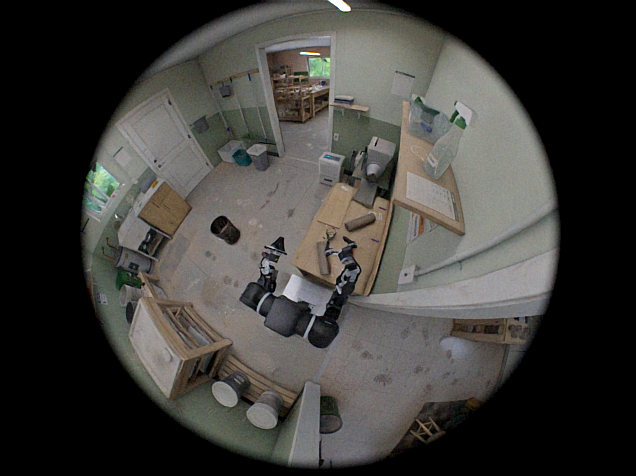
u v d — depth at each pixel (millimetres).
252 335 1335
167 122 1248
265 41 776
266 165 2533
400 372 1083
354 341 1320
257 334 1345
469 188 288
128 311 658
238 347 1248
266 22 518
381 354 1224
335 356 1246
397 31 421
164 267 1638
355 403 930
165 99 956
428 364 1073
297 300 1111
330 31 606
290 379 1103
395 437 541
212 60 973
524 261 87
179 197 1811
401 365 1127
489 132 187
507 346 784
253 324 1398
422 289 370
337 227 1172
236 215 2091
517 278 92
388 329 1360
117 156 693
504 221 151
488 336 666
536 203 75
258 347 1272
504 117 117
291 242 1879
